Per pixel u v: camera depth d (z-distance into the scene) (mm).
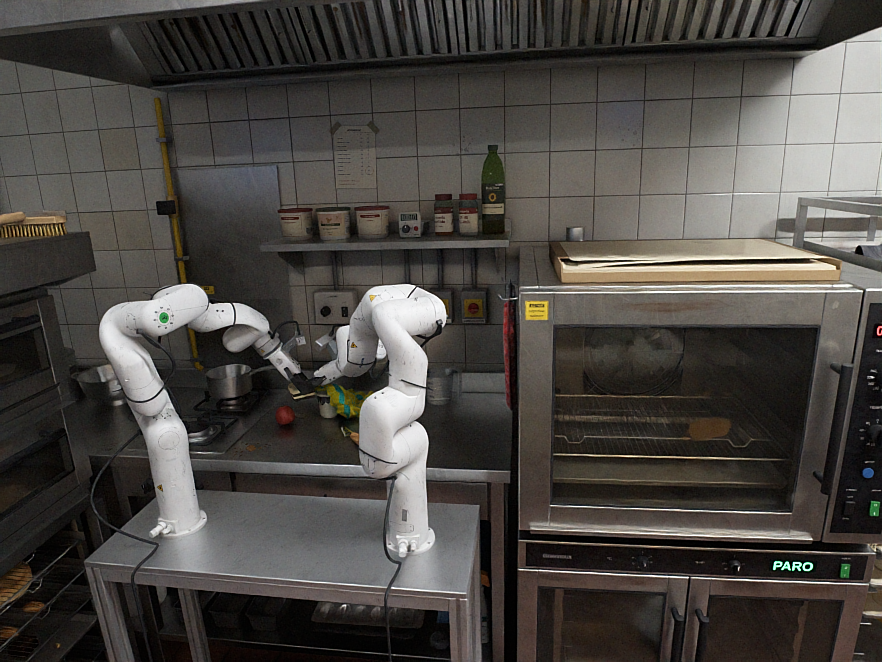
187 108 2054
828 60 1751
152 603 1972
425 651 1895
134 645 1949
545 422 1358
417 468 1347
